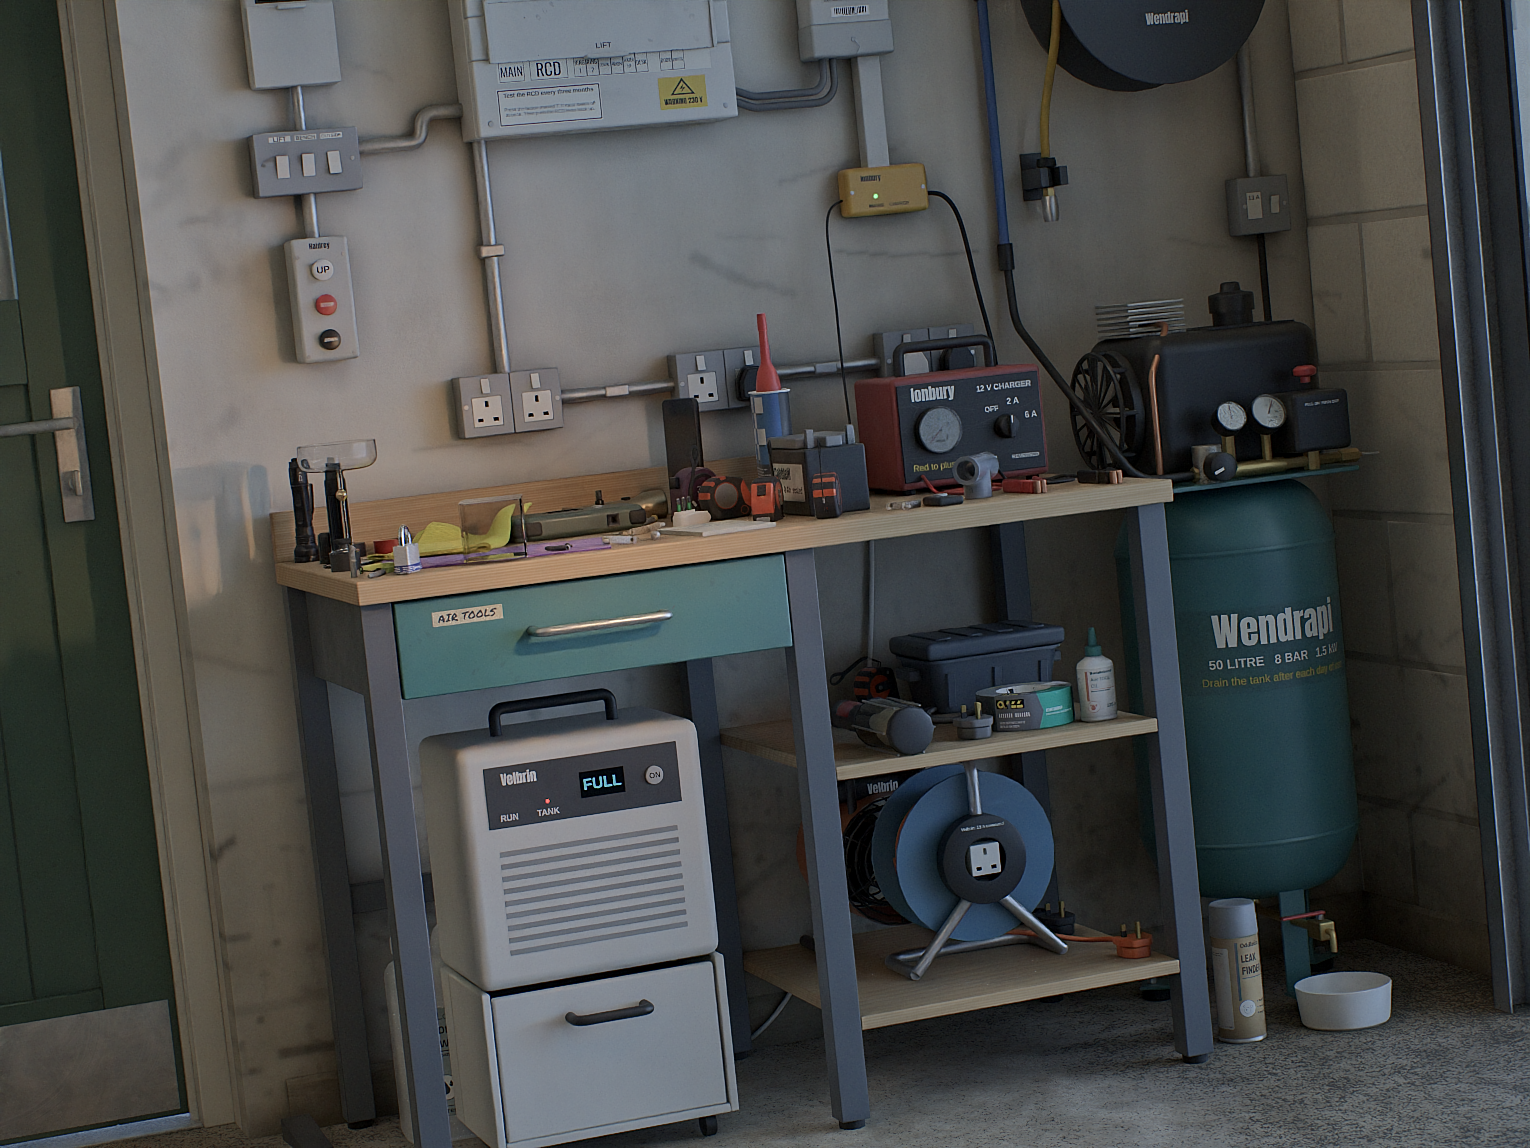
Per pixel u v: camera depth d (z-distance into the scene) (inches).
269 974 177.73
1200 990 172.92
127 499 179.20
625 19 177.53
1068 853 193.36
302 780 177.81
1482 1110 158.44
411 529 177.82
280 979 177.94
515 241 180.31
